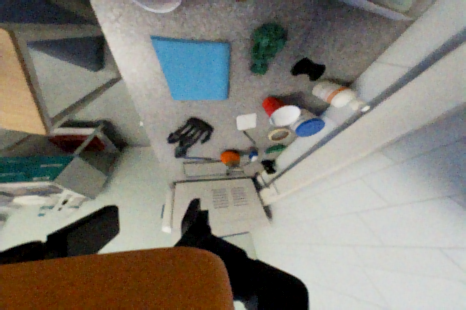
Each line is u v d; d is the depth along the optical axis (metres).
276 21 0.259
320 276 0.514
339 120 0.446
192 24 0.244
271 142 0.628
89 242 0.079
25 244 0.062
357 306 0.399
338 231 0.450
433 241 0.273
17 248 0.059
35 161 0.821
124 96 1.108
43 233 0.906
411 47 0.299
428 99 0.252
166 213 0.695
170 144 0.526
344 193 0.432
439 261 0.266
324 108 0.487
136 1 0.154
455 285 0.250
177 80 0.319
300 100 0.437
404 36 0.309
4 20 0.551
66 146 1.253
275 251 0.791
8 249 0.059
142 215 1.098
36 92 0.353
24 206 0.998
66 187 0.836
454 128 0.251
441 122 0.264
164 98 0.358
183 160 0.643
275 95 0.405
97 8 0.212
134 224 1.041
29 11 0.542
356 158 0.372
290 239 0.670
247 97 0.396
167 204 0.730
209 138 0.510
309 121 0.388
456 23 0.248
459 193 0.246
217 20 0.245
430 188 0.276
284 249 0.714
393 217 0.327
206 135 0.513
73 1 0.598
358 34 0.300
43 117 0.408
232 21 0.249
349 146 0.378
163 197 1.242
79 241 0.074
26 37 0.279
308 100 0.443
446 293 0.259
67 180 0.844
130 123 1.349
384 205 0.342
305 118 0.402
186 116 0.421
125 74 0.296
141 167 1.442
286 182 0.631
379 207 0.351
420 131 0.288
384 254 0.342
